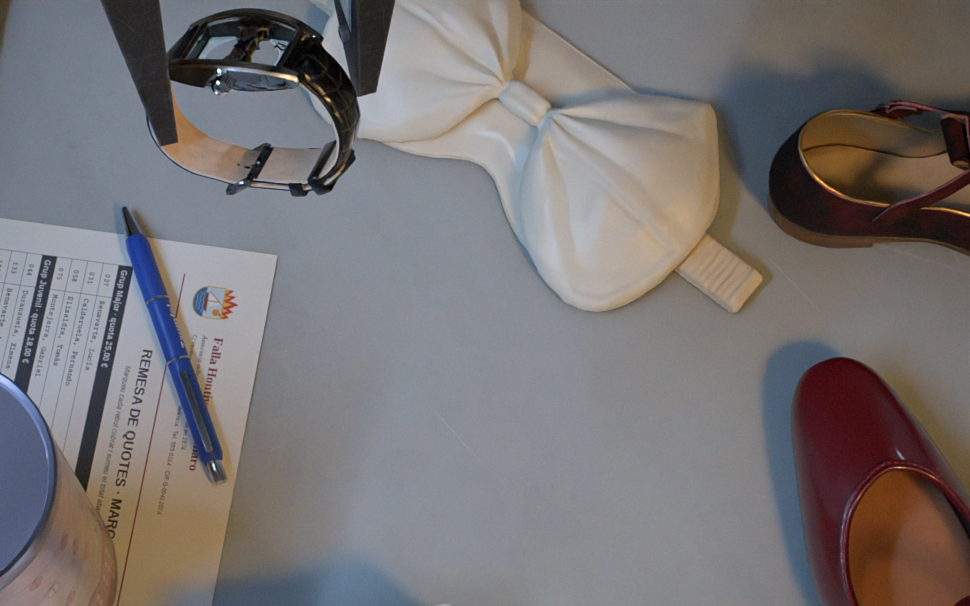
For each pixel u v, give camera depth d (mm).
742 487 1086
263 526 1083
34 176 1143
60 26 1170
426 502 1086
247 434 1098
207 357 1110
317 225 1133
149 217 1135
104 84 1159
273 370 1108
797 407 1070
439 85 1129
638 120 1120
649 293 1118
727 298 1107
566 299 1110
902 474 1077
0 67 1163
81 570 999
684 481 1087
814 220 1095
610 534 1080
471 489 1088
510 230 1130
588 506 1084
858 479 1040
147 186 1141
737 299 1107
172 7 1173
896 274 1120
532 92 1125
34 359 1111
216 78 828
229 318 1116
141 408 1102
